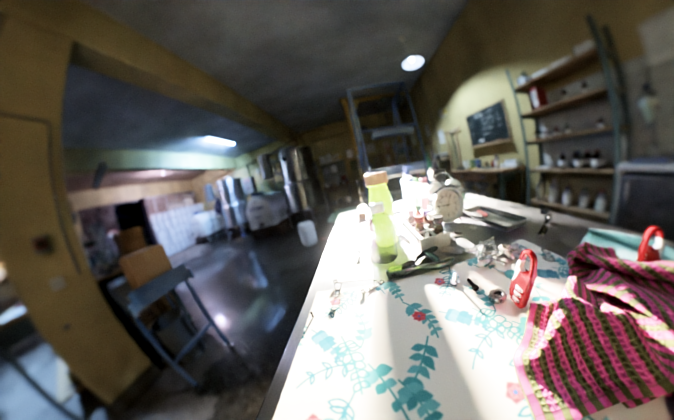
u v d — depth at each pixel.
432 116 2.971
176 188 5.568
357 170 5.701
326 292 0.279
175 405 0.315
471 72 1.393
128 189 3.236
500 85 1.061
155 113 1.540
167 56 0.805
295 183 4.141
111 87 0.639
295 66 2.040
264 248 3.324
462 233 0.344
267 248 3.284
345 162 5.691
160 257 0.581
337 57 2.017
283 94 2.813
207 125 2.796
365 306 0.221
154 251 0.552
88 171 1.032
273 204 4.346
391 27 1.391
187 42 0.845
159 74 0.785
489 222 0.318
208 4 0.580
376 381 0.104
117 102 0.857
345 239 0.538
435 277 0.234
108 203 2.459
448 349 0.110
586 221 0.129
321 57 1.954
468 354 0.094
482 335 0.105
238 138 4.243
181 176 5.327
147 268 0.488
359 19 1.251
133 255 0.429
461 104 1.917
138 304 0.374
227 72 1.623
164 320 0.711
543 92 0.574
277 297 1.522
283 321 1.155
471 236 0.314
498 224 0.279
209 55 1.178
